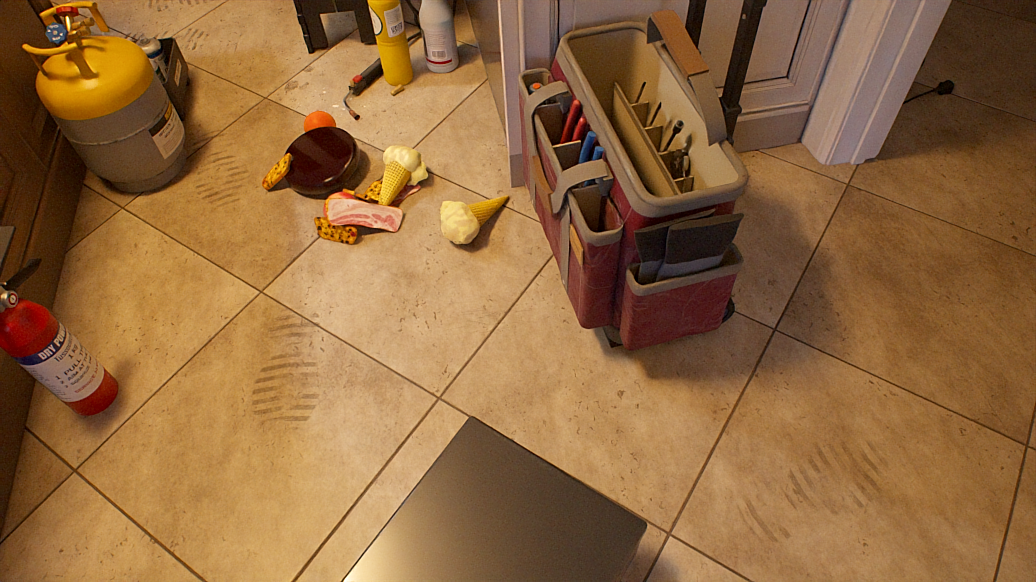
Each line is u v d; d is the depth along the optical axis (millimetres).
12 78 1426
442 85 1815
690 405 1241
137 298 1425
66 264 1487
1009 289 1370
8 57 1424
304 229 1525
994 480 1139
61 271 1472
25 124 1447
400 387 1281
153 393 1290
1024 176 1557
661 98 1258
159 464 1203
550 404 1251
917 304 1356
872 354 1291
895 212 1502
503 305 1386
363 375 1299
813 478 1153
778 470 1163
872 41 1340
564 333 1342
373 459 1198
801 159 1610
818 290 1384
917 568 1060
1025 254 1422
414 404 1260
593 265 1086
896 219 1490
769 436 1201
